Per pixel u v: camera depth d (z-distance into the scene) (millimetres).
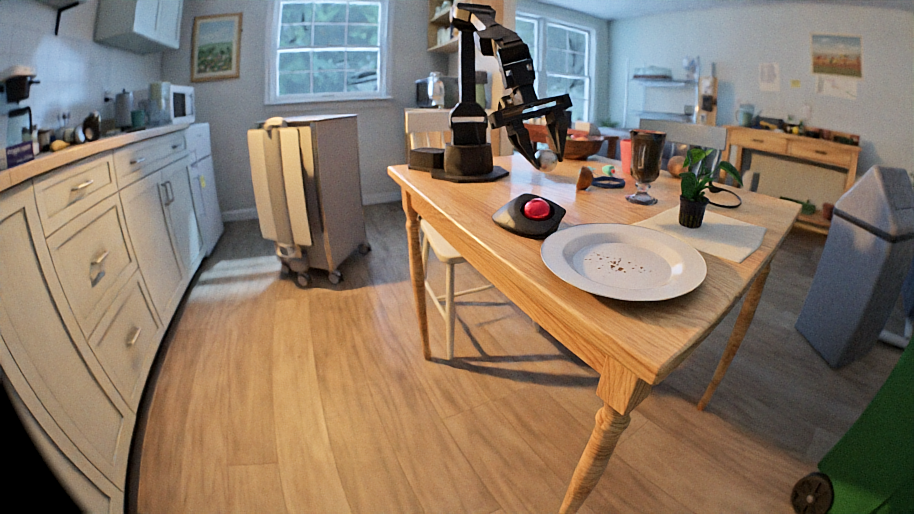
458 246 650
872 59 1433
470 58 827
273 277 1498
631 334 255
